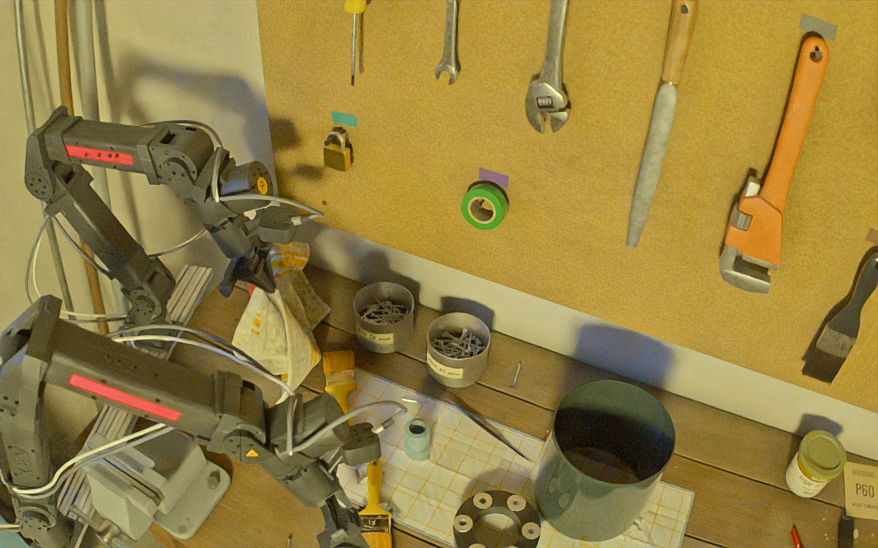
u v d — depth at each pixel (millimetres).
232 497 909
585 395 896
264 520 885
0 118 1286
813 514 882
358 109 961
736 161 748
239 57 1046
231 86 1095
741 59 669
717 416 1034
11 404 553
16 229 1438
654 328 964
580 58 763
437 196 997
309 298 1177
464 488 938
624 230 886
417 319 1186
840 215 717
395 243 1098
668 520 893
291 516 893
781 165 678
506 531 886
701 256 853
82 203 904
